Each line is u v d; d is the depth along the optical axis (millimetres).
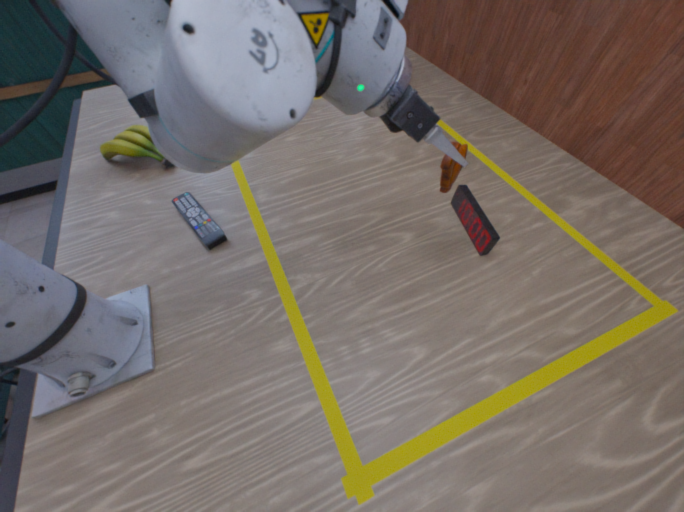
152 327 509
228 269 577
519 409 422
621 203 657
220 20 165
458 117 880
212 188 718
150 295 546
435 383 446
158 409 433
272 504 367
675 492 365
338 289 545
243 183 726
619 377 445
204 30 161
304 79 204
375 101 300
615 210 645
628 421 411
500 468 383
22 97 1552
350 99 279
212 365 469
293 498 370
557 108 753
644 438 399
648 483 371
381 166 753
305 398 437
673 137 576
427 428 411
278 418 423
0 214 1890
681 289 529
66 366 401
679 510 355
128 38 232
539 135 817
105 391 450
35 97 1574
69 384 408
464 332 491
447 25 978
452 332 492
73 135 876
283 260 586
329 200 684
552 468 382
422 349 476
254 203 684
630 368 452
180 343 491
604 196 671
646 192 646
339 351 477
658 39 548
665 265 559
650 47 562
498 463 386
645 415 414
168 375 461
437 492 370
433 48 1071
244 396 441
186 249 608
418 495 369
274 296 539
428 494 369
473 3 865
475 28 887
